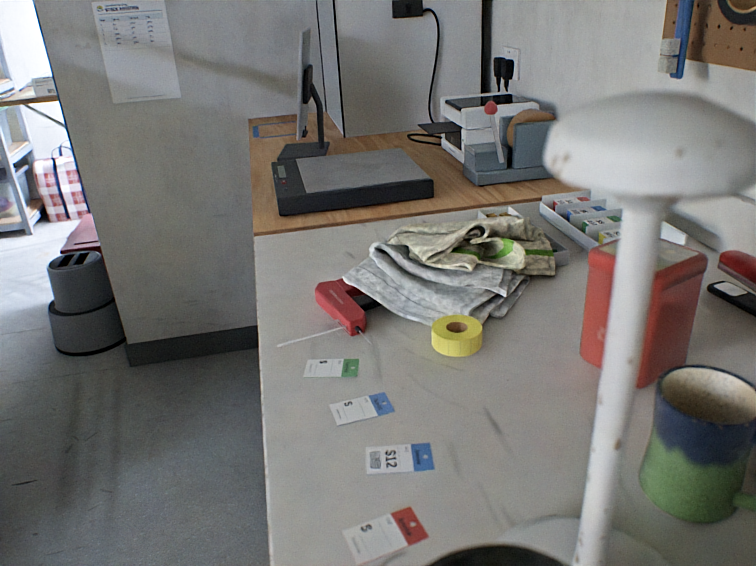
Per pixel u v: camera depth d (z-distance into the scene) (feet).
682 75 2.816
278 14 6.318
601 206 3.361
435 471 1.737
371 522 1.582
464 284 2.562
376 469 1.755
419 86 5.485
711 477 1.438
